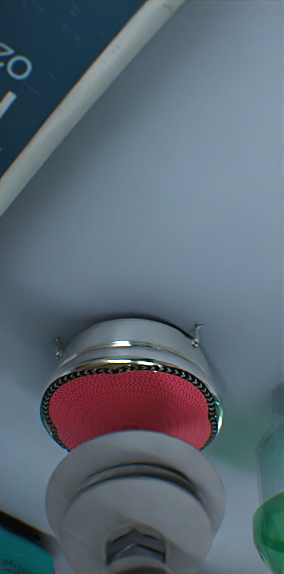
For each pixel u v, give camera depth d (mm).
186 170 171
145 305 205
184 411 195
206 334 213
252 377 228
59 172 172
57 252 191
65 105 127
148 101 157
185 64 150
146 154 168
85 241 188
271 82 152
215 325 210
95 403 193
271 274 195
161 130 163
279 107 157
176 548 136
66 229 185
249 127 161
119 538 131
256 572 349
